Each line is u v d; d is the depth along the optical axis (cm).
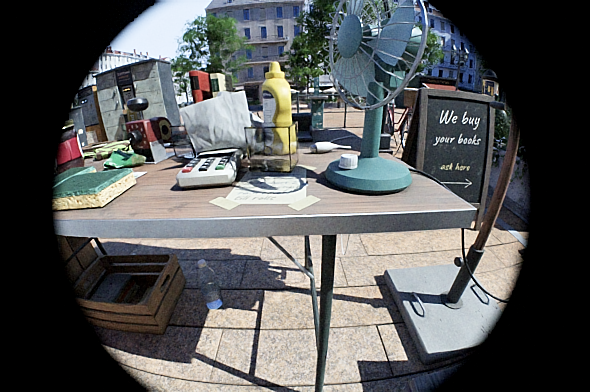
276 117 43.0
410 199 24.9
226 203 25.5
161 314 80.5
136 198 28.1
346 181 27.2
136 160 42.6
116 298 83.5
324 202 25.0
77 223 22.9
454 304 79.7
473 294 83.5
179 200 26.9
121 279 92.5
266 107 44.5
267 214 22.8
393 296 92.8
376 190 25.6
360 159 29.3
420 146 128.6
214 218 22.6
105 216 23.5
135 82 387.6
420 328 73.3
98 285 90.5
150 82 389.8
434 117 124.2
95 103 416.7
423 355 65.4
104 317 74.3
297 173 34.9
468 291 85.5
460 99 119.4
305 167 37.7
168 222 22.7
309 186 29.7
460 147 126.2
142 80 386.9
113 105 405.5
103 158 52.4
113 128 428.0
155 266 100.8
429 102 122.5
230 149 41.0
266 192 28.2
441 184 29.4
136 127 41.5
